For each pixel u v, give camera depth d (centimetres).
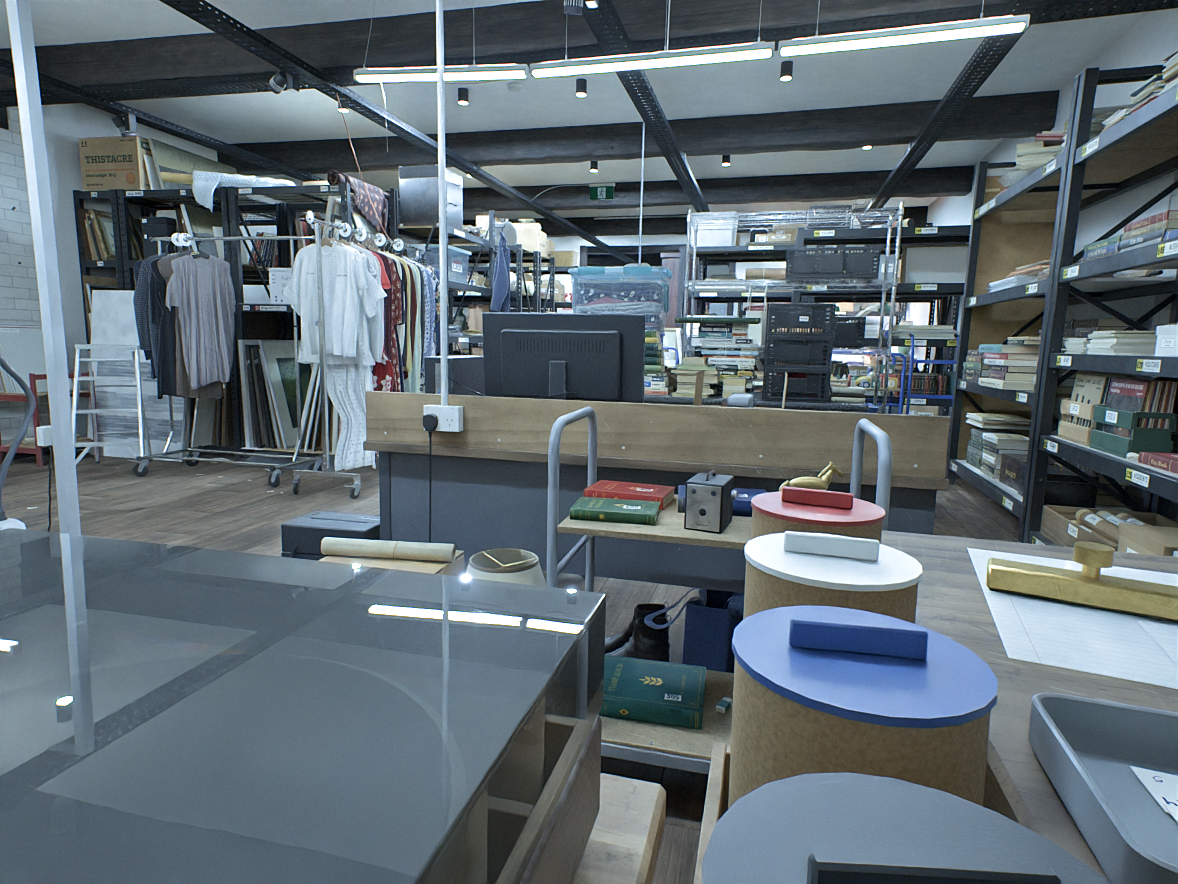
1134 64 435.7
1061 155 367.6
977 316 532.9
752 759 22.8
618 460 199.8
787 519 42.2
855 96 563.4
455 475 219.2
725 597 234.9
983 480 462.3
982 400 539.3
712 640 205.5
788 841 14.8
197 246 586.4
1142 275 374.9
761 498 46.8
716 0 388.7
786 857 14.3
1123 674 38.8
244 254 598.8
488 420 209.4
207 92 495.5
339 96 483.7
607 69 338.5
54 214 592.2
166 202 642.0
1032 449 378.9
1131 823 26.2
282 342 596.2
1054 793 28.4
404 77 364.5
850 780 16.9
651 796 42.7
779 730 21.6
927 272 644.1
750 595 34.3
